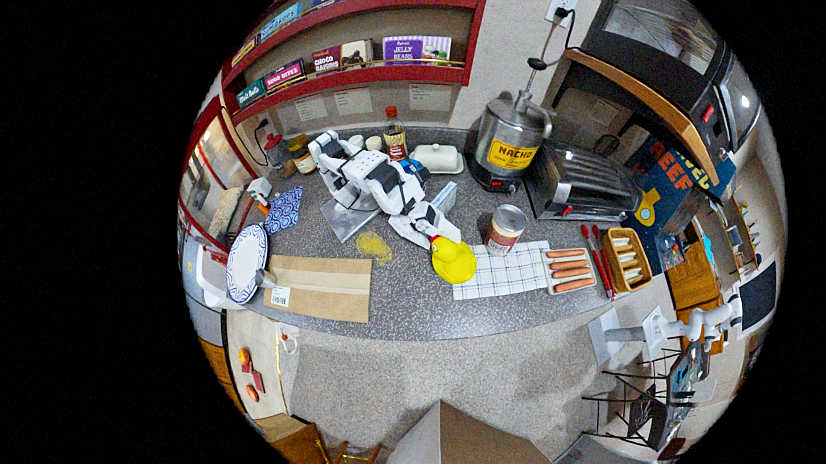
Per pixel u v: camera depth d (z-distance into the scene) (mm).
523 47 317
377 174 190
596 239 557
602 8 166
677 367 480
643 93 162
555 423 777
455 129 532
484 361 1005
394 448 496
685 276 1435
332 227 368
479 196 533
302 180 417
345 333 270
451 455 315
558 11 204
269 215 323
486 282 402
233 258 193
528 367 1024
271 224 313
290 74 165
